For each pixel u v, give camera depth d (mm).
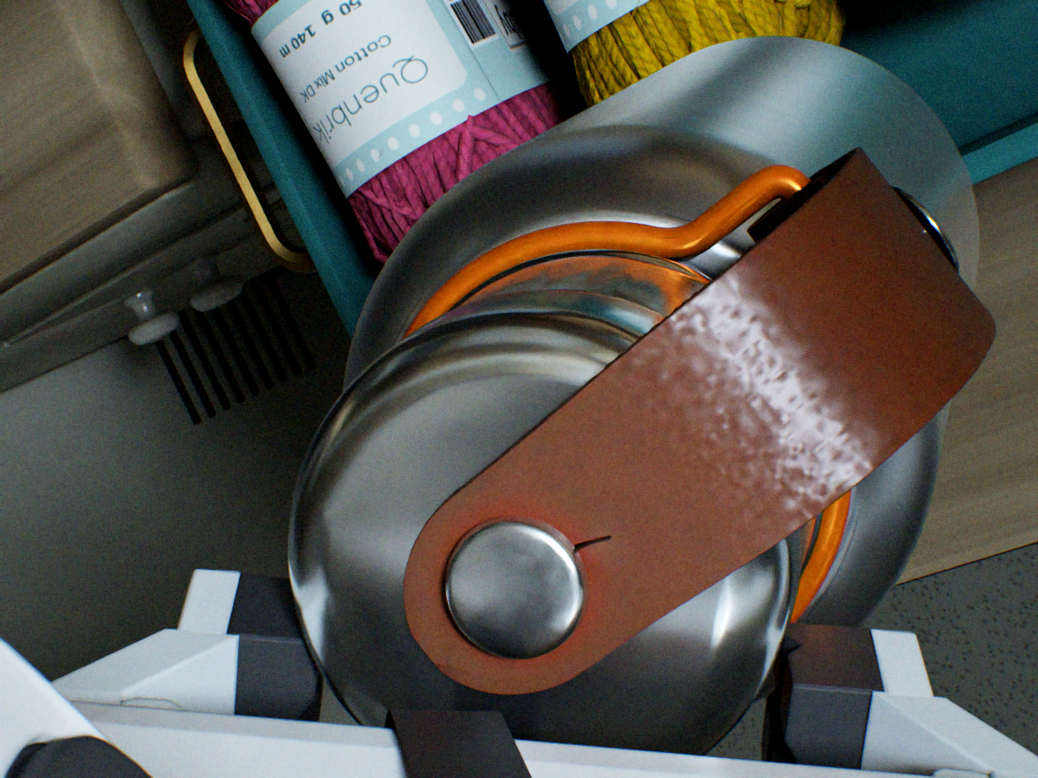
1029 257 704
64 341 1645
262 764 230
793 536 261
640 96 362
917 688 274
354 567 262
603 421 251
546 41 780
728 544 250
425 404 257
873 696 272
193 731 234
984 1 679
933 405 252
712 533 250
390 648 263
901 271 258
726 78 384
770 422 248
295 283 2177
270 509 2098
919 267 262
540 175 311
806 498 248
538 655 254
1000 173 643
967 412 735
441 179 736
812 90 394
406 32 737
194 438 2070
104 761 121
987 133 692
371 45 737
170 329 1522
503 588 253
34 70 1016
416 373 258
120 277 1342
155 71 1027
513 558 252
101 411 2022
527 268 298
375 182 748
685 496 250
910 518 313
